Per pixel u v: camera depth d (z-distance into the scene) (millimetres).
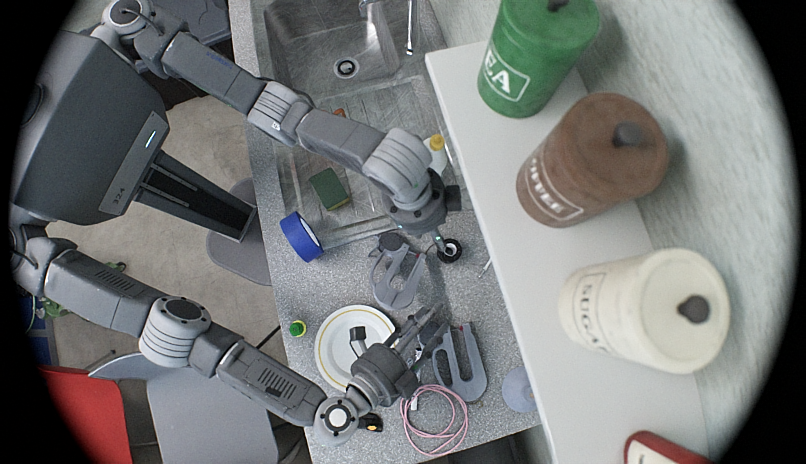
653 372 370
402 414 765
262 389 518
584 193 296
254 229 1529
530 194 377
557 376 371
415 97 952
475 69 455
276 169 901
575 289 355
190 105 1957
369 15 1172
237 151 1890
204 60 564
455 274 842
